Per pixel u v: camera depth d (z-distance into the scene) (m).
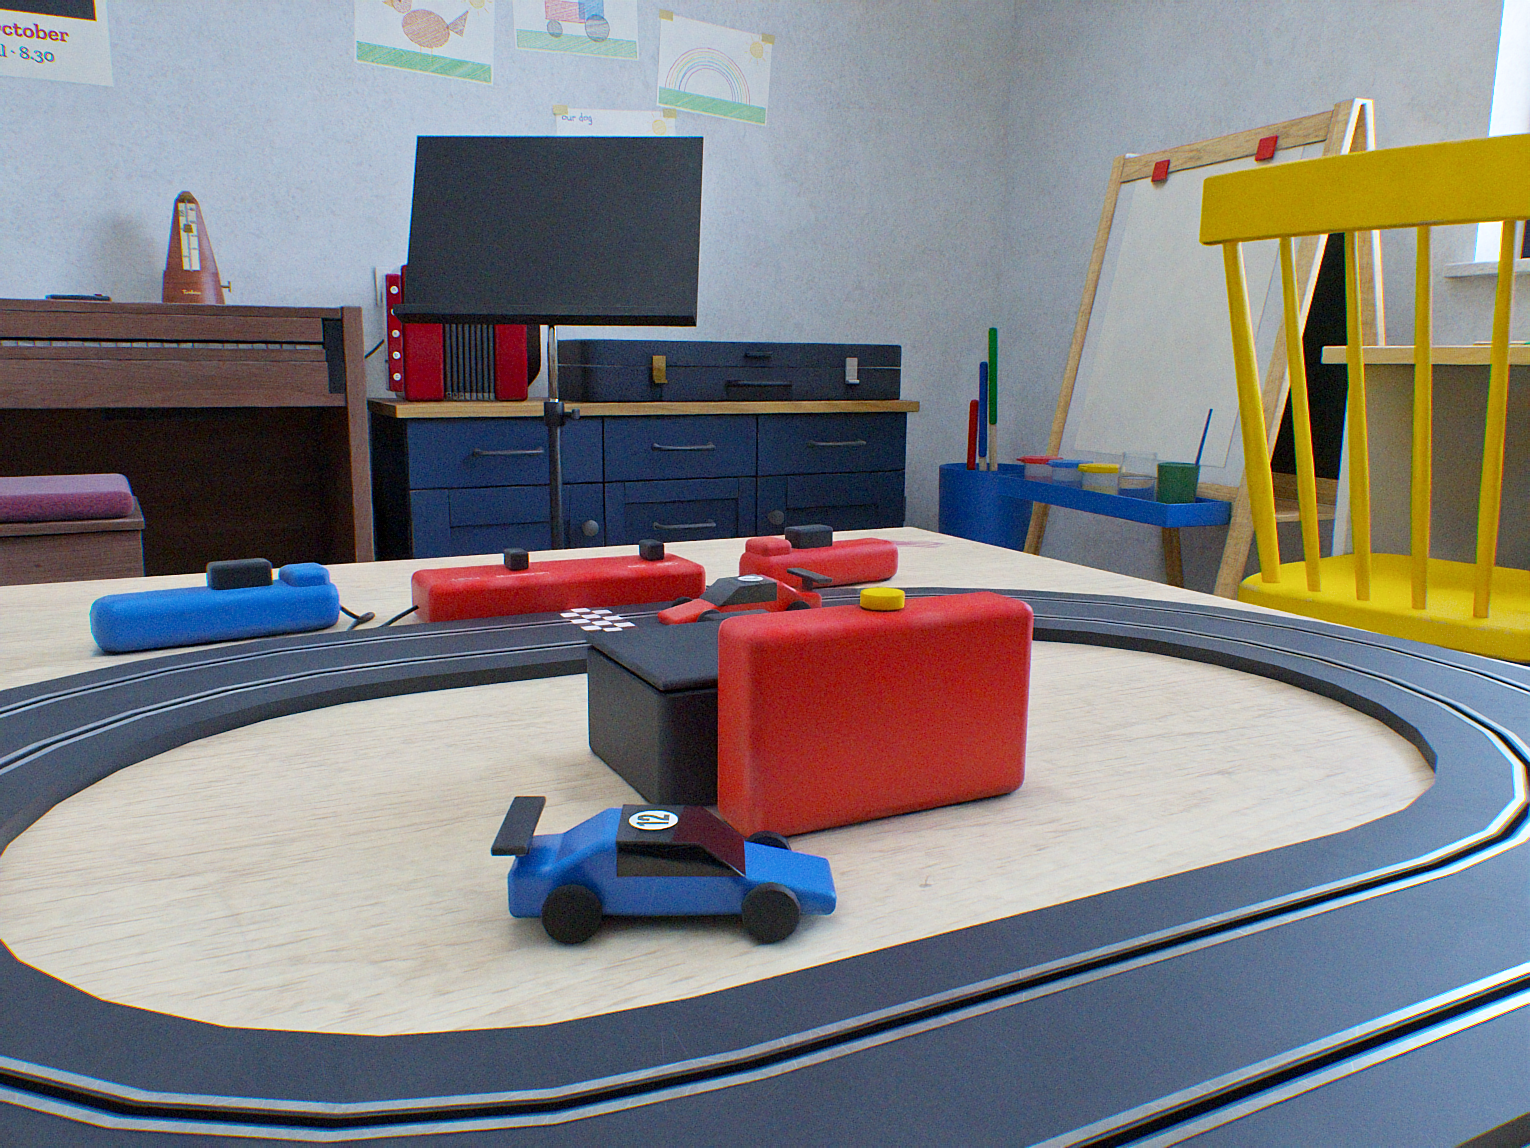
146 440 2.395
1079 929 0.328
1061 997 0.293
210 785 0.453
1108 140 2.971
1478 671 0.610
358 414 2.170
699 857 0.336
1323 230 1.205
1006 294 3.365
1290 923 0.333
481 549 2.400
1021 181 3.272
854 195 3.118
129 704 0.528
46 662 0.629
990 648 0.432
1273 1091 0.255
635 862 0.335
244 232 2.477
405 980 0.313
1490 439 1.166
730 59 2.898
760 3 2.911
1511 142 1.072
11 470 2.298
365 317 2.614
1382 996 0.295
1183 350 2.222
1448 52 2.195
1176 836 0.414
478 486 2.371
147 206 2.390
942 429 3.372
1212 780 0.470
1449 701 0.554
